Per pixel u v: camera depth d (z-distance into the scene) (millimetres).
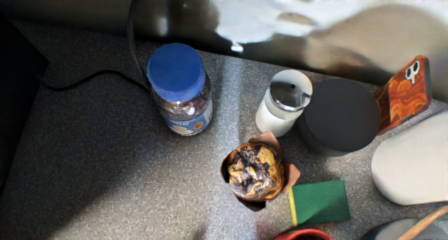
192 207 465
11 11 571
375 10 382
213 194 471
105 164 484
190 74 348
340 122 425
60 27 558
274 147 444
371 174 481
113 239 451
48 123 503
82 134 498
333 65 531
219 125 504
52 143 493
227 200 469
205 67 535
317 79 529
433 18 363
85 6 515
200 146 493
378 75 527
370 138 418
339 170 483
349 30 434
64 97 517
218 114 509
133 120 505
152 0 465
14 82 439
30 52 462
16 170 479
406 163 385
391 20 391
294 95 376
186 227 457
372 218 461
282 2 411
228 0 430
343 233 455
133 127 502
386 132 466
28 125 502
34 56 475
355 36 443
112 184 475
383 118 462
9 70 422
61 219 458
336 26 432
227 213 463
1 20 383
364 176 480
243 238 453
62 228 454
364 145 416
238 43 529
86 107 512
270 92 386
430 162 335
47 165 483
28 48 455
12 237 448
